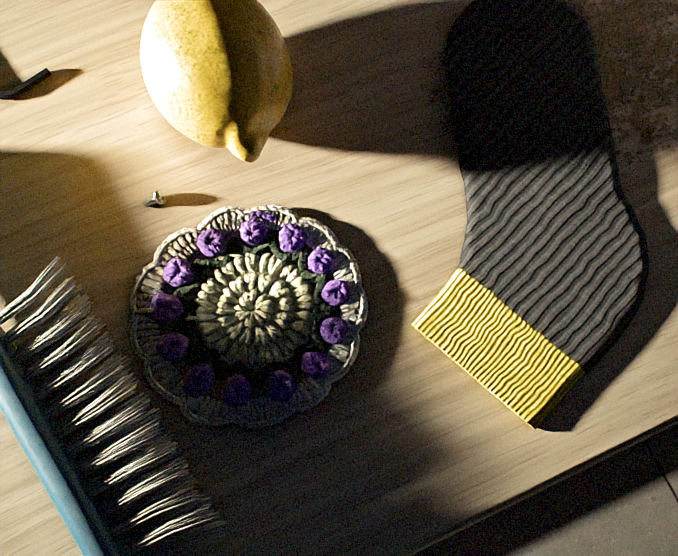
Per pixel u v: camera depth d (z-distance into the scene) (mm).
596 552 1386
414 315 597
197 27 572
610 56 636
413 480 571
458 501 567
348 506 569
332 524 566
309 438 580
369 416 582
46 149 634
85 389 560
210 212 618
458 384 585
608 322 587
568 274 595
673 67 632
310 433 580
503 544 1394
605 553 1386
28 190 627
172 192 623
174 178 625
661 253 601
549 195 608
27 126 638
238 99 573
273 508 570
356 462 575
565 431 575
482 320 590
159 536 536
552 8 641
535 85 628
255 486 573
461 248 606
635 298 590
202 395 584
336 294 594
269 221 611
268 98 581
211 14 574
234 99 572
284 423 582
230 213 616
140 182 625
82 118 638
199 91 571
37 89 645
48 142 635
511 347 585
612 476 1413
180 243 609
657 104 626
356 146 627
